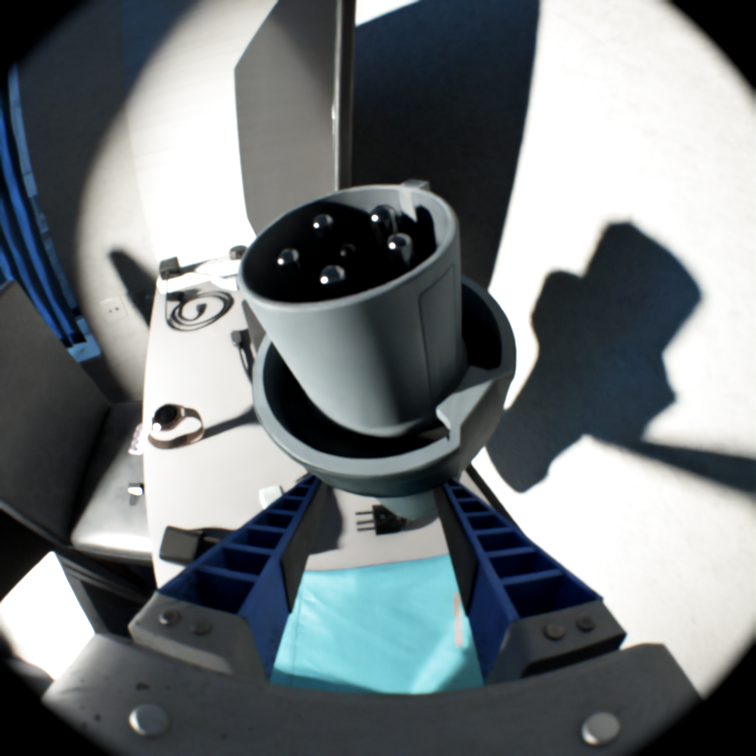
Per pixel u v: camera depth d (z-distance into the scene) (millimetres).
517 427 306
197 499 333
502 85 186
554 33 123
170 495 331
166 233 837
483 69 191
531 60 152
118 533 493
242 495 344
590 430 224
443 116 257
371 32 283
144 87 520
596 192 163
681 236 122
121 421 701
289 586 82
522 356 277
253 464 376
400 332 86
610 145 139
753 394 98
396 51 266
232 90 547
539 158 191
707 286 116
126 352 1041
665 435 161
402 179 356
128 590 470
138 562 504
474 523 105
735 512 108
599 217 169
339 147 162
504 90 187
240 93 416
